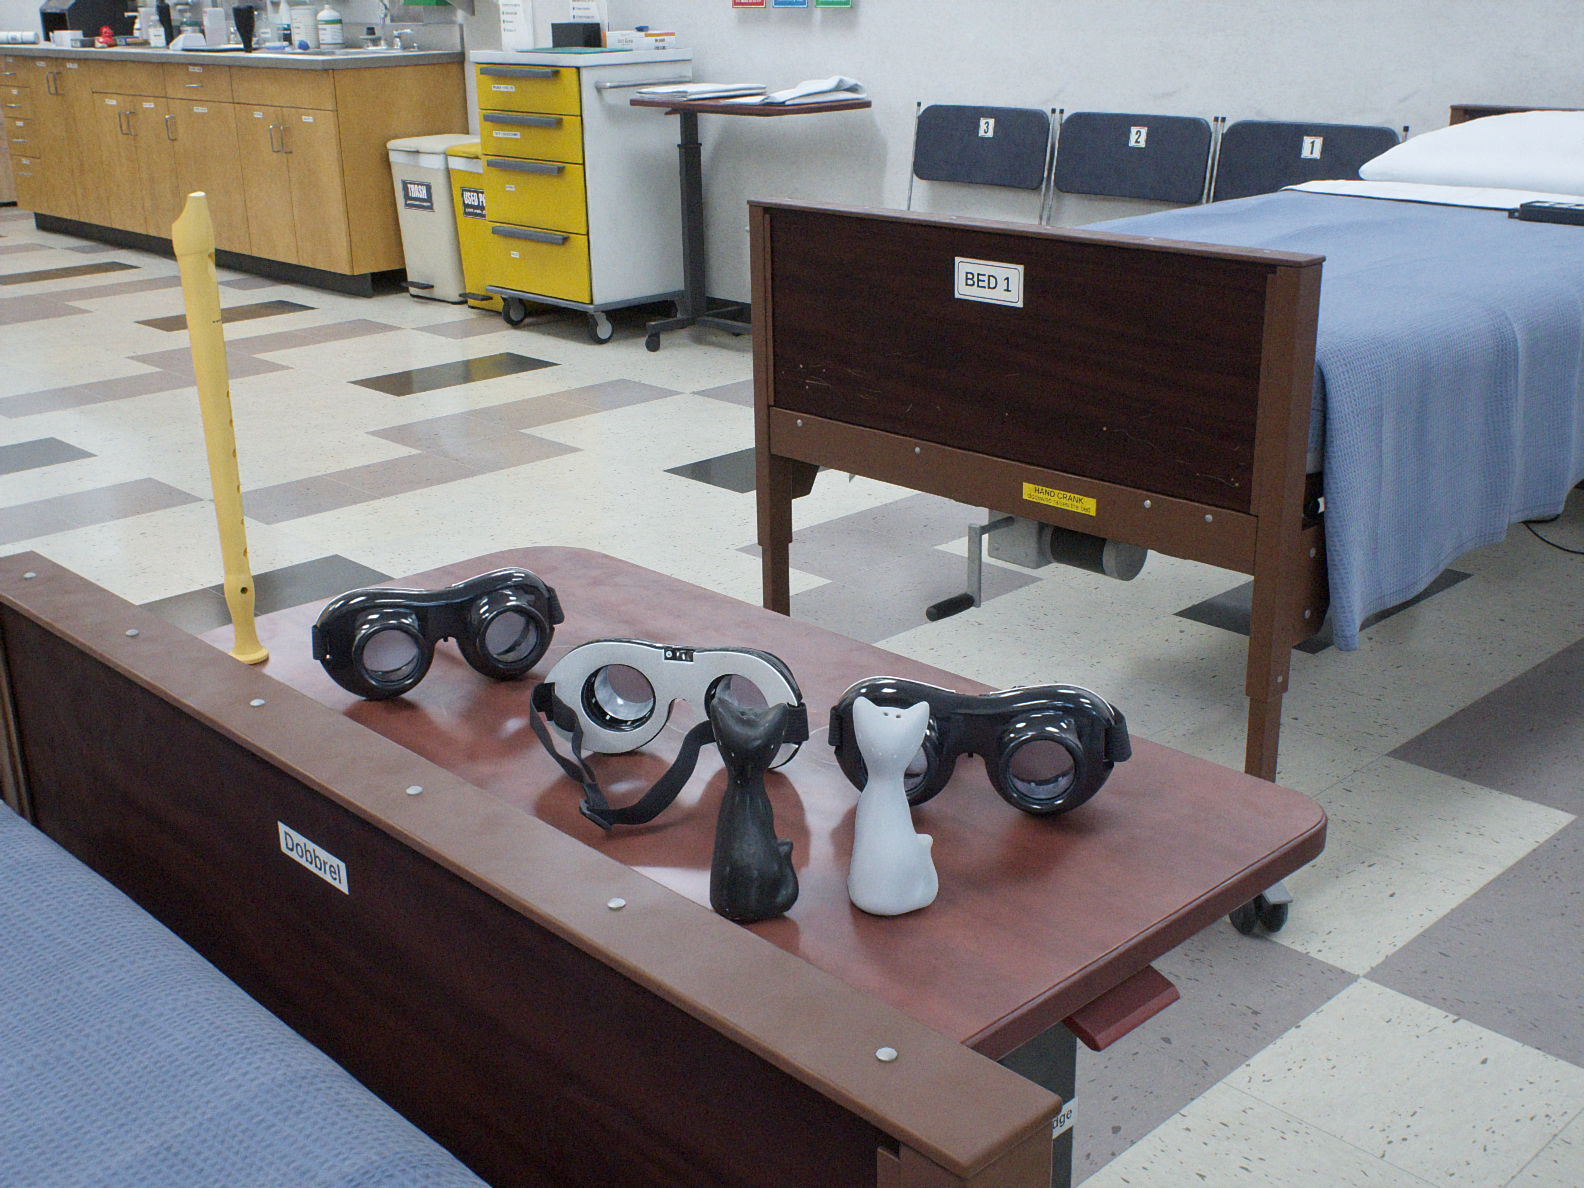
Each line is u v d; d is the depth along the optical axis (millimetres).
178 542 3952
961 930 891
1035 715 984
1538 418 2505
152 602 3573
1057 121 4960
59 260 8025
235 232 7407
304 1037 1007
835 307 2551
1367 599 2279
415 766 903
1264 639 2146
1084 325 2236
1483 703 2957
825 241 2533
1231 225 3067
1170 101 4681
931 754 976
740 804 892
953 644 3263
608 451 4628
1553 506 2569
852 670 1223
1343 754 2779
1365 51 4257
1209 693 3021
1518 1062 1998
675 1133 742
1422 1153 1849
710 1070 710
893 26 5309
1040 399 2317
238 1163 794
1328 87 4348
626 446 4673
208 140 7381
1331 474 2126
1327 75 4342
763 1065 683
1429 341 2249
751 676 1049
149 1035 892
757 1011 685
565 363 5684
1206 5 4535
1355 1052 2022
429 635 1180
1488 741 2814
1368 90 4275
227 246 7490
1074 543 2429
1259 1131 1889
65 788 1205
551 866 799
